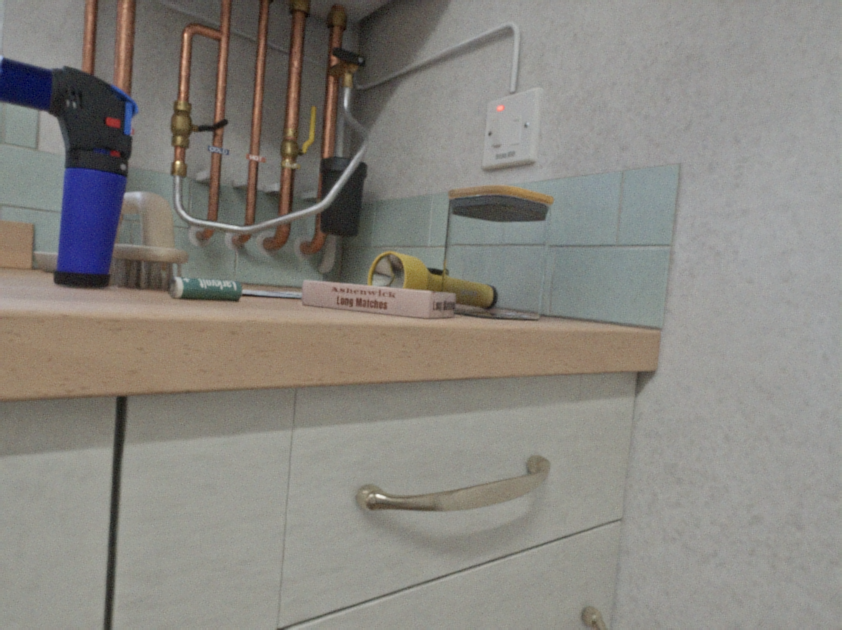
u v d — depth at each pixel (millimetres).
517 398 439
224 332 276
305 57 919
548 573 484
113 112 406
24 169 718
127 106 413
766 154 459
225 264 883
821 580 418
